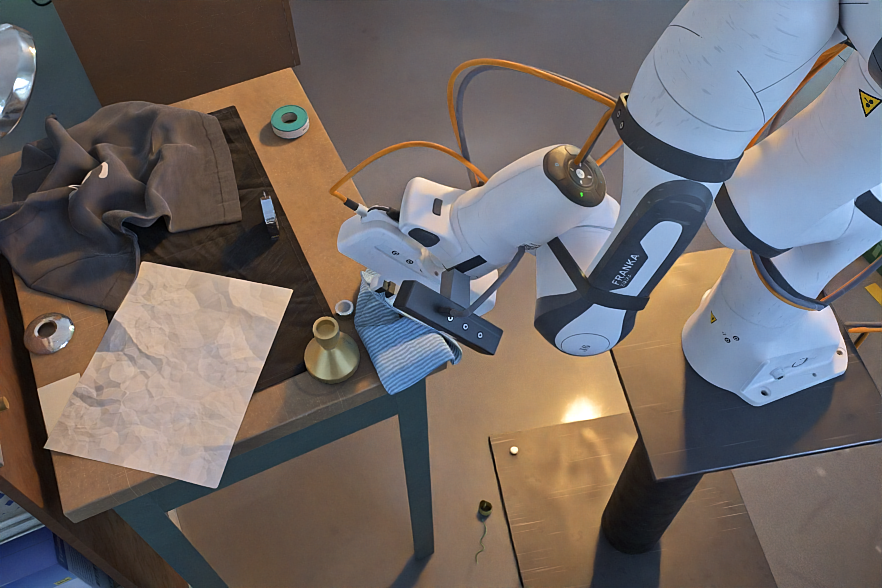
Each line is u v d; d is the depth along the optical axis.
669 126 0.650
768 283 0.939
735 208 0.828
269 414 0.984
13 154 1.230
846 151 0.745
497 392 1.999
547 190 0.766
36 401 1.071
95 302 1.072
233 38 2.350
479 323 0.854
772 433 1.078
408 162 2.427
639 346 1.154
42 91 2.620
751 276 0.960
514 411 1.970
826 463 1.886
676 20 0.631
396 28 2.770
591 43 2.714
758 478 1.868
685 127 0.644
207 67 2.387
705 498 1.831
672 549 1.769
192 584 1.325
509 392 1.999
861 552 1.772
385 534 1.808
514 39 2.730
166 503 1.072
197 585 1.338
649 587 1.725
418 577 1.755
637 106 0.675
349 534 1.809
